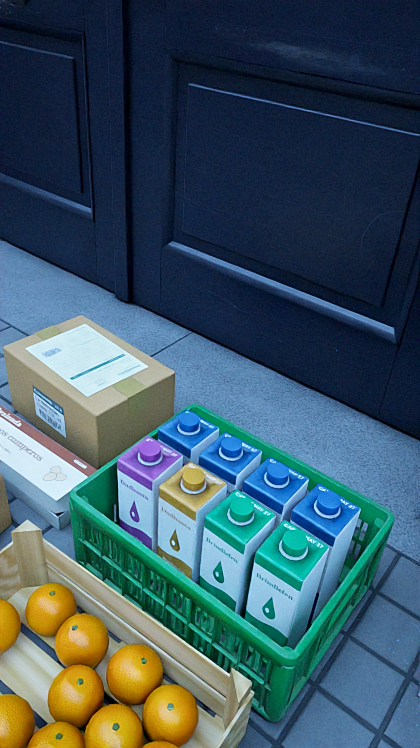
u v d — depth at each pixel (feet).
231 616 2.381
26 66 5.093
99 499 3.063
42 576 2.991
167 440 3.039
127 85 4.445
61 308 5.386
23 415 4.113
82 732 2.483
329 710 2.650
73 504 2.847
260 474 2.831
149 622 2.558
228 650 2.552
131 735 2.295
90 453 3.631
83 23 4.465
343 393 4.427
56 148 5.305
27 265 6.049
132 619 2.645
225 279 4.676
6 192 6.036
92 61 4.570
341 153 3.663
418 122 3.331
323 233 3.982
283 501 2.699
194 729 2.401
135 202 4.936
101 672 2.693
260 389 4.581
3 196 6.100
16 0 4.742
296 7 3.428
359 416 4.389
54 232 5.817
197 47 3.945
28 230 6.081
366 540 3.056
